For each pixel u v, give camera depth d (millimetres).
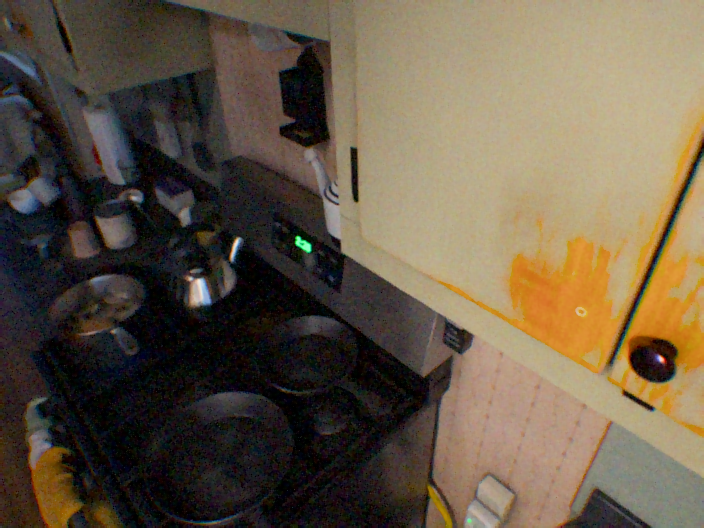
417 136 427
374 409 943
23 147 2638
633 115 292
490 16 331
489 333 484
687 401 348
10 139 2642
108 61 1119
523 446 1036
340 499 957
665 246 313
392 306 972
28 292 1393
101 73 1120
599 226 339
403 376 1070
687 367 337
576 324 390
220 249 1243
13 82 3081
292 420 1031
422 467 1206
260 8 527
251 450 928
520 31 321
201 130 1535
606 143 311
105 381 1075
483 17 335
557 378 443
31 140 2637
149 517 878
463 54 359
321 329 1161
